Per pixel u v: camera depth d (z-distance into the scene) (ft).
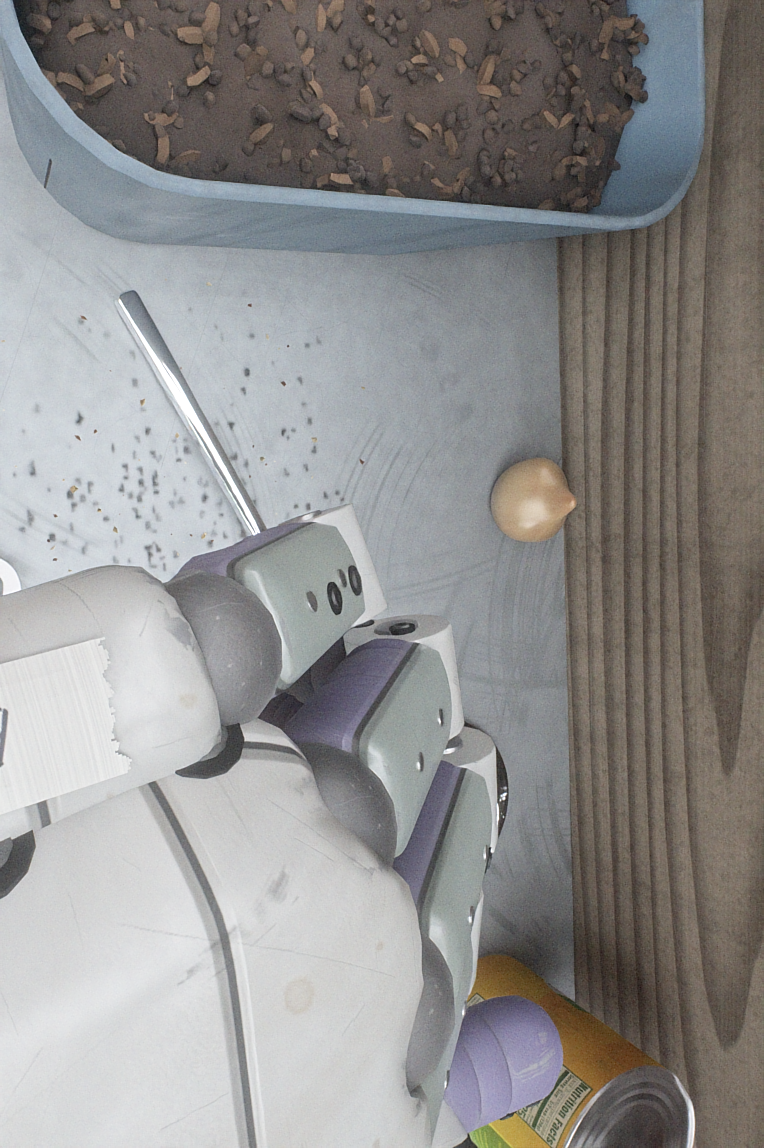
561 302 1.348
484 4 0.846
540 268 1.325
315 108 0.804
